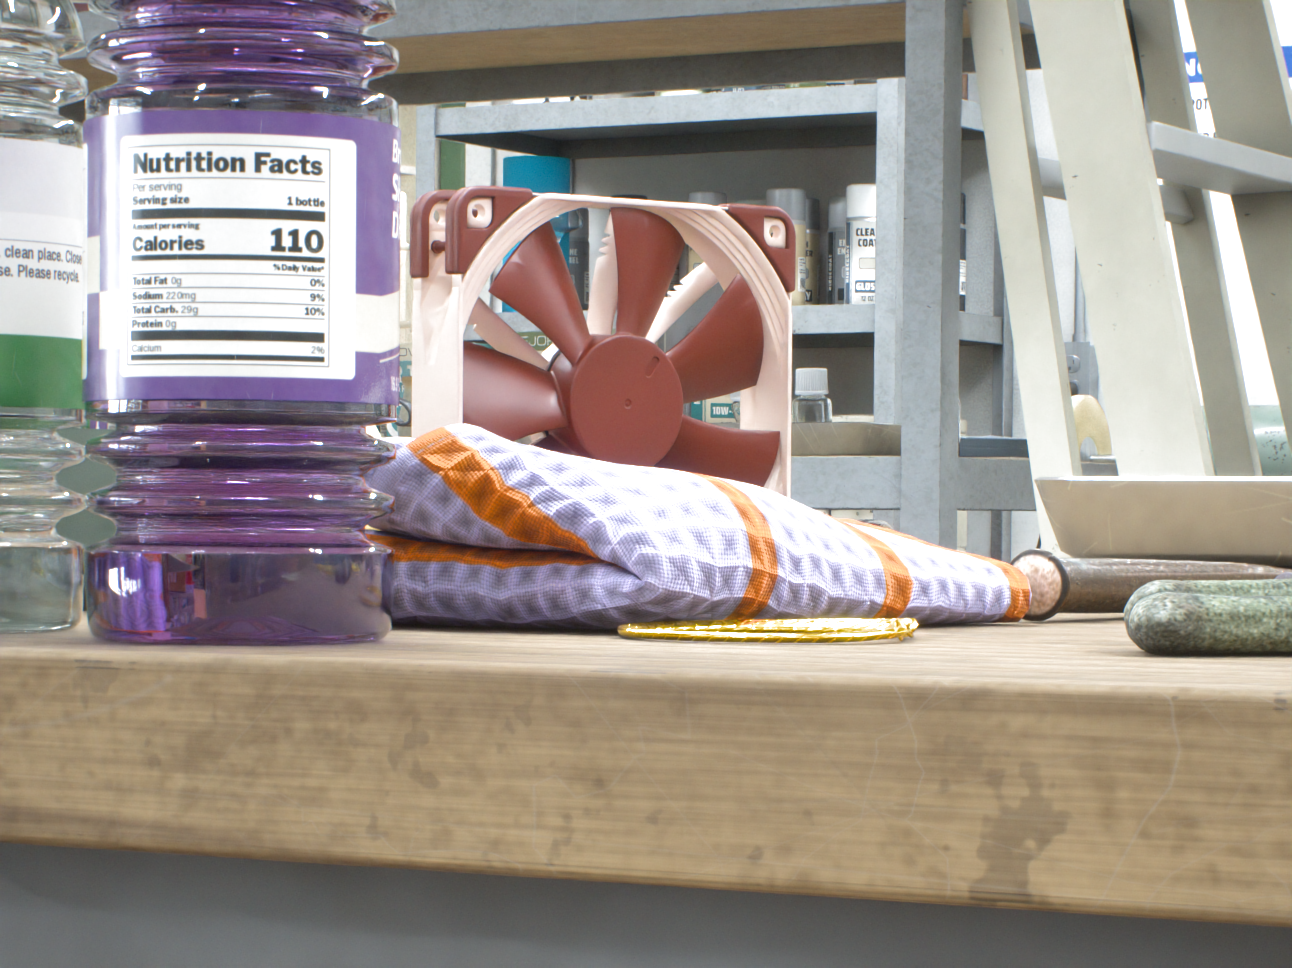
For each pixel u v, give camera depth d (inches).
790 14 130.45
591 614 32.19
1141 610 27.95
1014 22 117.74
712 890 26.46
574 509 32.14
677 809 24.56
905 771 23.72
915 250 117.65
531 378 40.37
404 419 137.31
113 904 29.14
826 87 219.23
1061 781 23.18
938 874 23.62
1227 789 22.64
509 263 39.83
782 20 132.04
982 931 25.41
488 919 27.41
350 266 28.75
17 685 27.32
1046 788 23.23
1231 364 130.73
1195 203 130.92
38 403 30.88
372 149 28.93
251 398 28.36
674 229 41.45
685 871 24.54
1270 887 22.51
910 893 23.73
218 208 28.30
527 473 32.60
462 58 143.75
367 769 25.79
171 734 26.63
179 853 26.70
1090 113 115.81
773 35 136.16
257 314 28.35
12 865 29.64
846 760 23.93
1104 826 23.04
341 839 25.91
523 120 229.73
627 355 40.77
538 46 139.88
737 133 241.30
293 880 28.28
